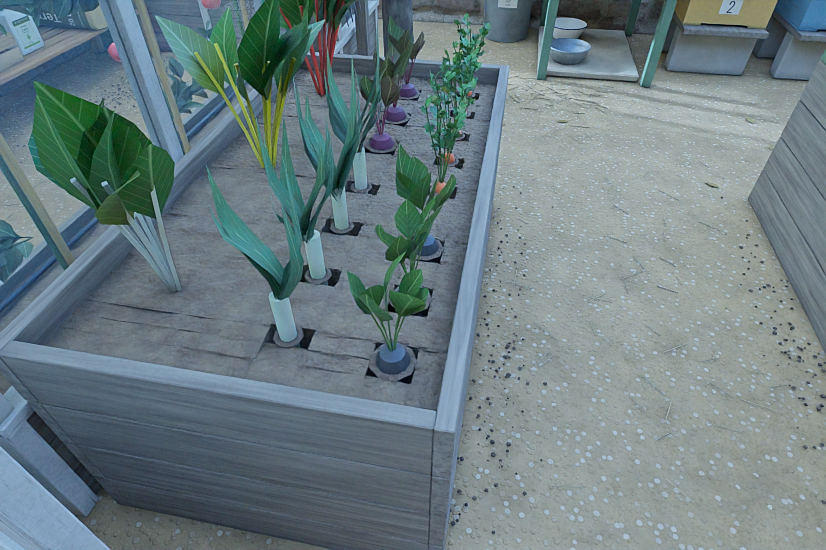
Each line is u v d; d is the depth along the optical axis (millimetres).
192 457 922
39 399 882
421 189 946
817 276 1576
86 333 903
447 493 825
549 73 3006
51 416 923
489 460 1258
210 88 1121
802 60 2899
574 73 2980
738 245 1863
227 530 1137
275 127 1232
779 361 1478
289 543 1117
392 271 774
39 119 684
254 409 762
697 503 1181
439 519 897
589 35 3431
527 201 2076
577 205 2056
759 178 2006
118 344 880
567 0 3548
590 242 1878
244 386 756
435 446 734
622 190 2133
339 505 940
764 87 2900
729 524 1145
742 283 1715
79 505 1129
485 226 1042
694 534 1131
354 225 1146
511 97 2810
